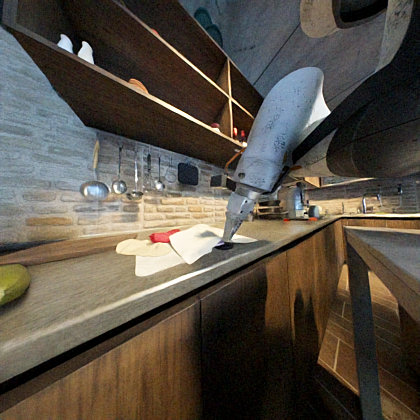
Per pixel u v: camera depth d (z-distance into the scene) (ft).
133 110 1.410
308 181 5.071
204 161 2.885
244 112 2.466
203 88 1.961
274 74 3.755
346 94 4.469
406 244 0.551
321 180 6.557
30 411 0.275
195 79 1.823
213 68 2.347
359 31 2.868
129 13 1.200
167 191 2.307
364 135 0.276
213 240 0.792
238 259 0.684
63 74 1.022
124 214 1.851
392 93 0.235
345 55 3.321
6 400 0.272
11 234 1.229
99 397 0.347
